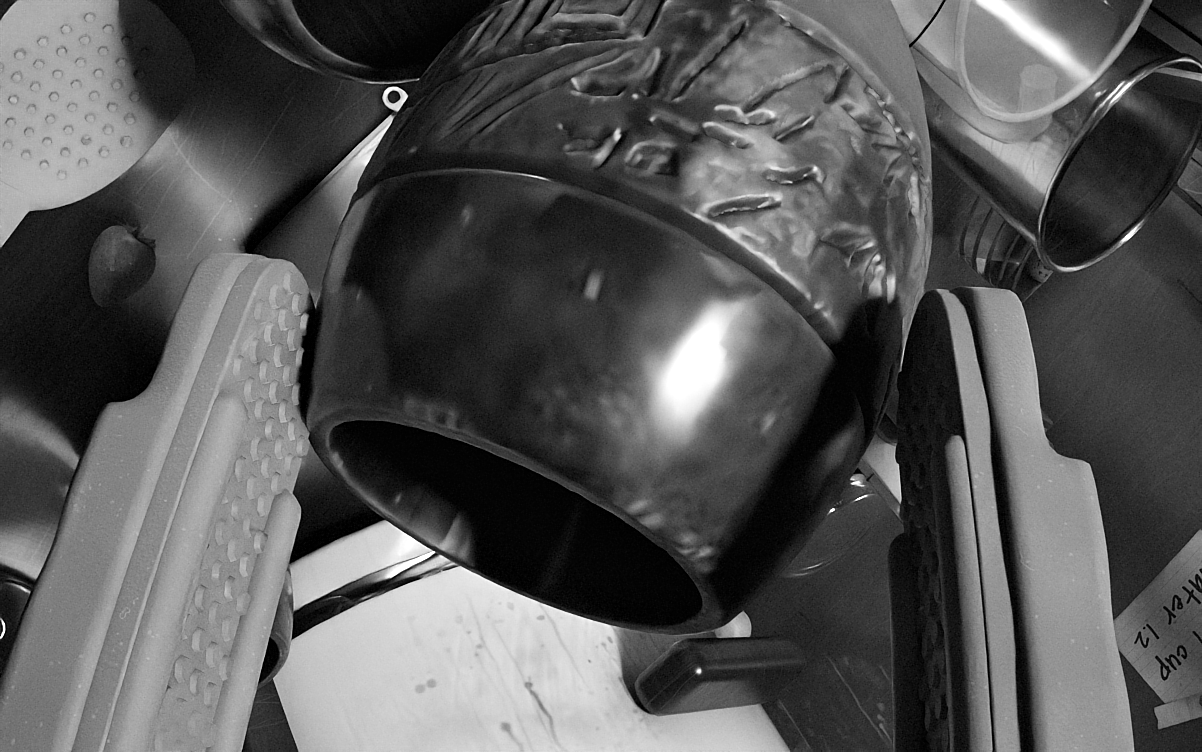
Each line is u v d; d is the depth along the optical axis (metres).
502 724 0.398
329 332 0.124
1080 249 0.442
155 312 0.365
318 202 0.358
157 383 0.107
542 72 0.121
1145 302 0.650
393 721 0.400
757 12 0.126
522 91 0.120
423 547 0.459
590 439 0.107
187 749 0.096
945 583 0.090
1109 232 0.444
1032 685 0.080
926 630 0.105
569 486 0.109
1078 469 0.093
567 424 0.107
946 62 0.412
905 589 0.111
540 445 0.107
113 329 0.360
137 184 0.324
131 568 0.092
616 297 0.108
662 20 0.123
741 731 0.446
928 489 0.109
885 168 0.127
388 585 0.441
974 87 0.401
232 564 0.111
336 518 0.503
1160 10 0.674
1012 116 0.385
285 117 0.336
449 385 0.109
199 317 0.112
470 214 0.114
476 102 0.123
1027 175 0.385
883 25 0.143
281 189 0.356
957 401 0.101
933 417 0.110
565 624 0.444
